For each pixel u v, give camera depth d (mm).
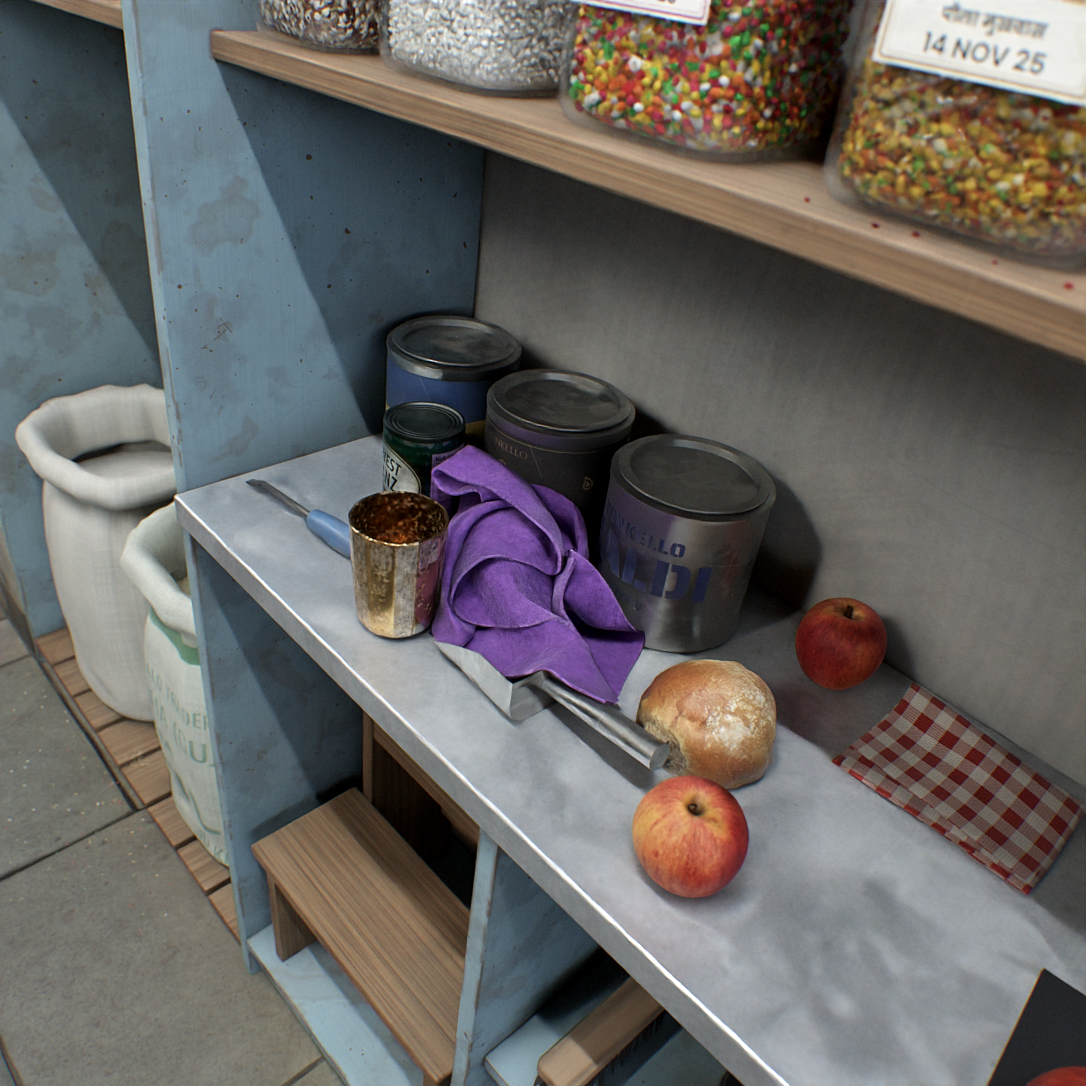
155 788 1511
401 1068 1154
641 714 637
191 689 1198
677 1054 845
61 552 1463
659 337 826
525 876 685
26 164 1363
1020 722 687
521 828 578
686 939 525
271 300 821
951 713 675
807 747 665
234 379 834
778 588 820
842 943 533
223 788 1095
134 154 1467
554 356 935
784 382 745
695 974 507
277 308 829
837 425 722
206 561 912
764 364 754
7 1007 1248
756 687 628
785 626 783
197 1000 1293
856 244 364
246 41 644
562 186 852
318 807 1191
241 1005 1295
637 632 719
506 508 753
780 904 551
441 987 1006
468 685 681
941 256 343
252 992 1313
